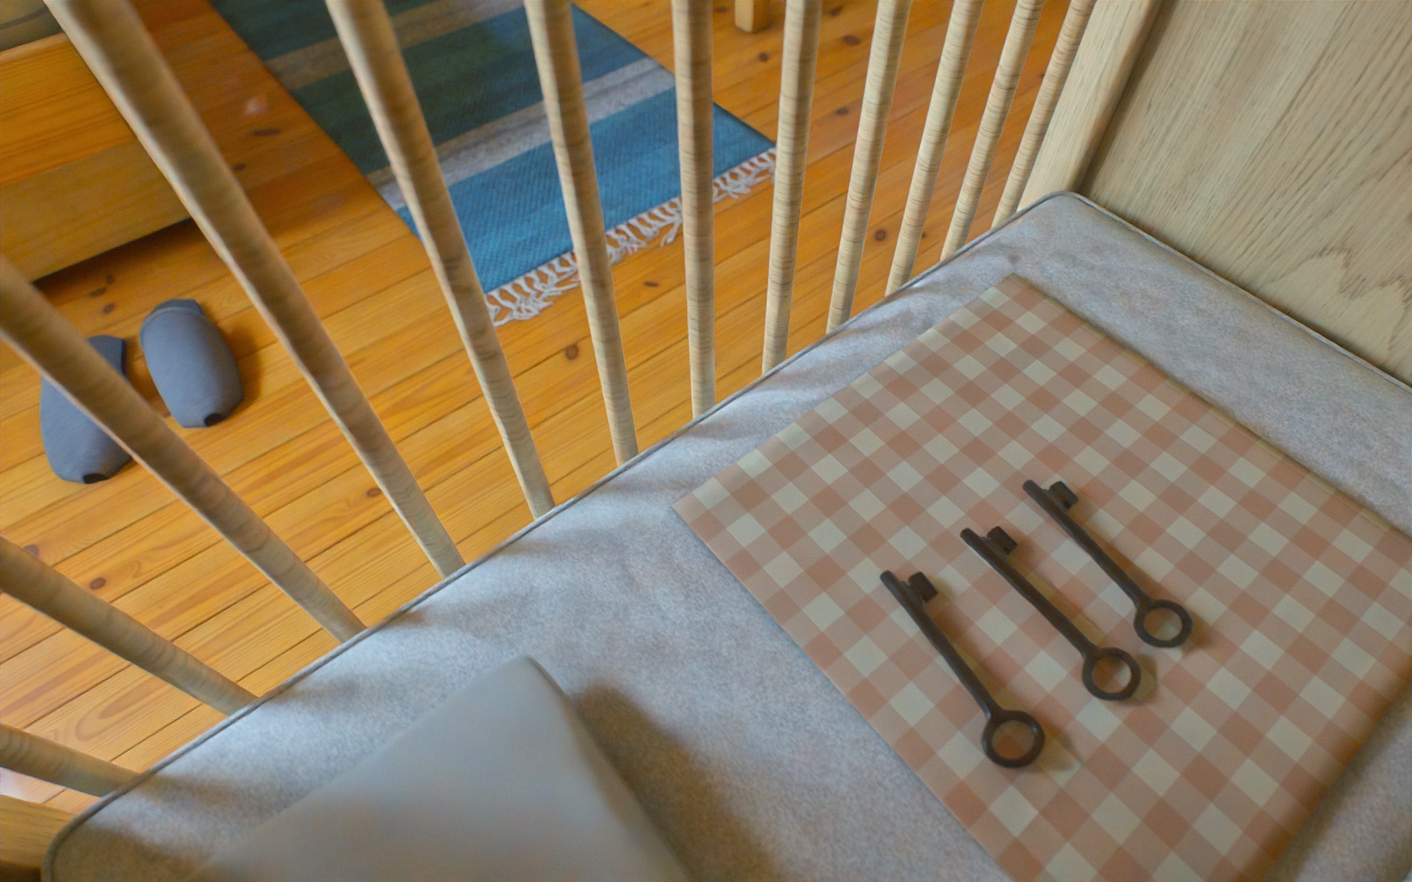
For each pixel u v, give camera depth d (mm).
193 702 848
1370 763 423
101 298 1200
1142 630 451
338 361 352
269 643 886
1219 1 571
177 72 1562
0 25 950
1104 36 629
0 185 1012
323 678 454
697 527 499
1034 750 414
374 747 429
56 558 947
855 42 1622
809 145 1419
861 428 543
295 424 1062
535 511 539
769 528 498
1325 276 613
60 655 878
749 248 1261
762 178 1357
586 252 406
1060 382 567
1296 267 626
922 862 393
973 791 409
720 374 1111
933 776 414
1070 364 576
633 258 1249
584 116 350
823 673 450
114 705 846
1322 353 594
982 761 418
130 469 1020
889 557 487
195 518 979
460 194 1331
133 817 410
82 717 839
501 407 442
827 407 553
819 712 437
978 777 413
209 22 1675
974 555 488
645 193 1331
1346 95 542
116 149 1138
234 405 1073
